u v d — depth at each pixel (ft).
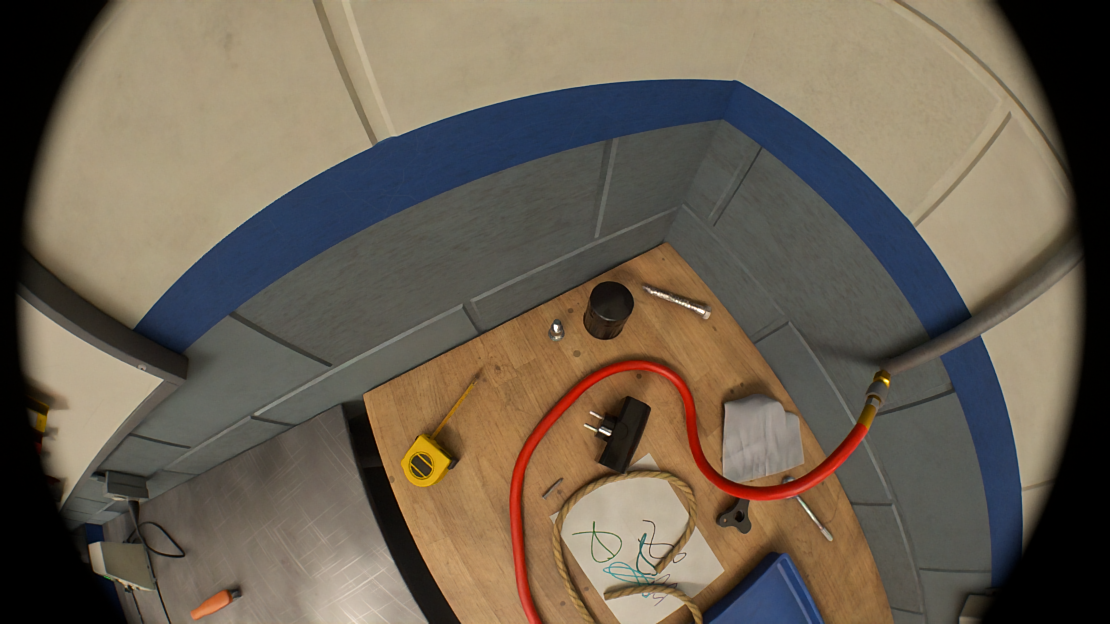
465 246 0.887
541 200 0.900
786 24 0.496
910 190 0.411
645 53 0.585
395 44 0.340
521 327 1.446
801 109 0.651
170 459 0.554
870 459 0.743
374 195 0.568
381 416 1.194
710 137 1.055
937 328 0.415
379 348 1.064
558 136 0.715
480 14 0.365
